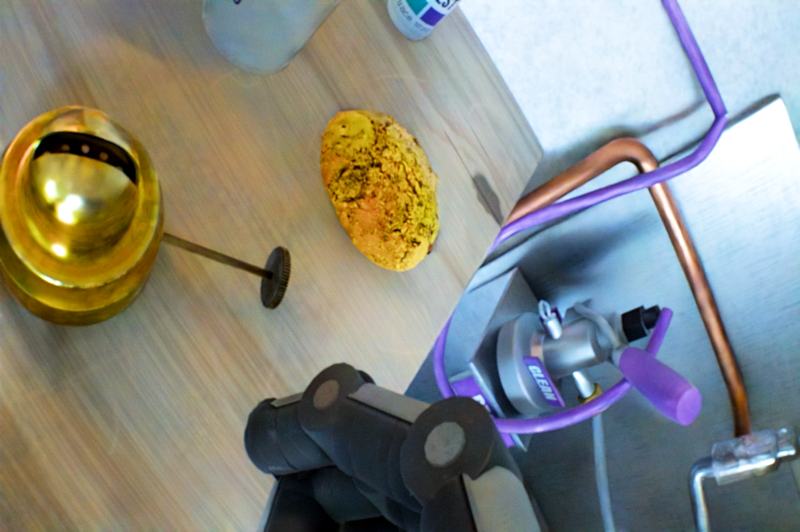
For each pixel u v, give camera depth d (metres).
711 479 0.456
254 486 0.154
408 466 0.076
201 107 0.183
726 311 0.372
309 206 0.208
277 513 0.112
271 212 0.193
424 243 0.228
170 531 0.129
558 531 0.630
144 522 0.125
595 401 0.322
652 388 0.259
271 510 0.114
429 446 0.076
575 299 0.451
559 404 0.363
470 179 0.305
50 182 0.095
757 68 0.286
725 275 0.360
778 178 0.302
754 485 0.428
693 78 0.317
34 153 0.103
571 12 0.344
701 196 0.344
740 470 0.334
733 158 0.317
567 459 0.555
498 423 0.372
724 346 0.368
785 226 0.313
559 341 0.366
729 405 0.408
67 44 0.147
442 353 0.409
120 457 0.126
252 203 0.188
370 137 0.218
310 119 0.224
